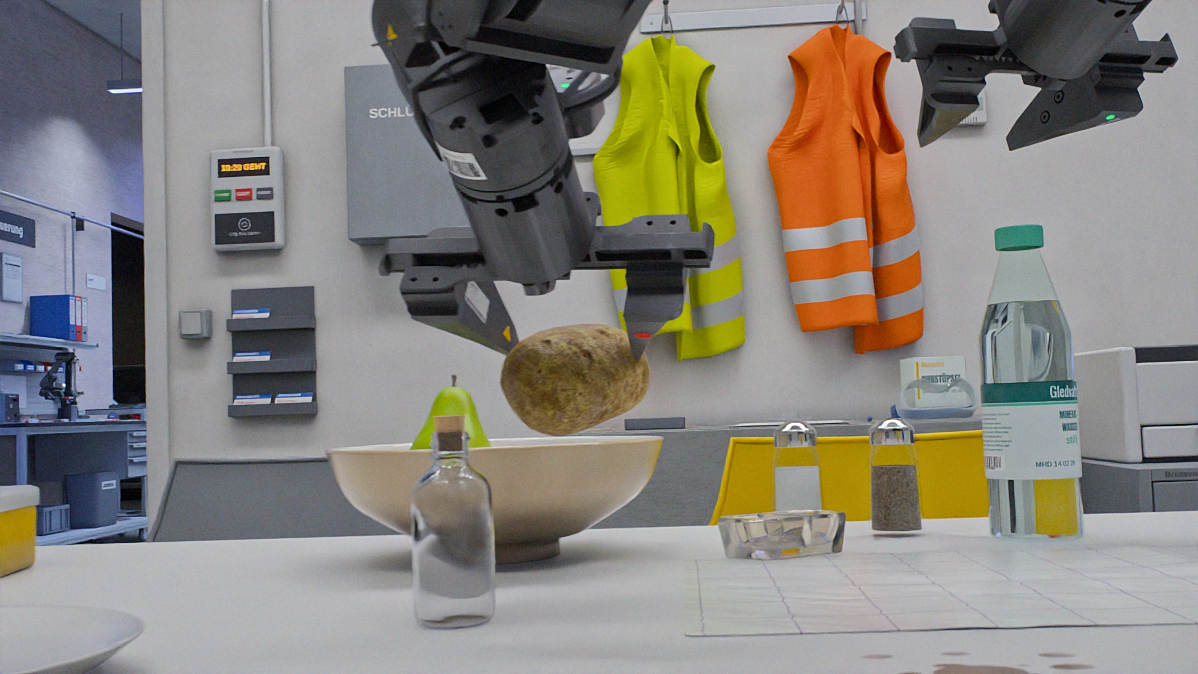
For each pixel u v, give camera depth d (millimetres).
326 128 2729
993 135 2623
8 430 6682
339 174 2720
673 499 2205
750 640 494
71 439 7981
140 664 491
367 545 925
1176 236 2583
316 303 2706
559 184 527
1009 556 718
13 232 7917
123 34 9237
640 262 575
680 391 2637
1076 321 2587
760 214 2648
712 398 2632
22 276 8012
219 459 1389
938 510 1336
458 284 587
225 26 2760
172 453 2709
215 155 2701
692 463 2206
